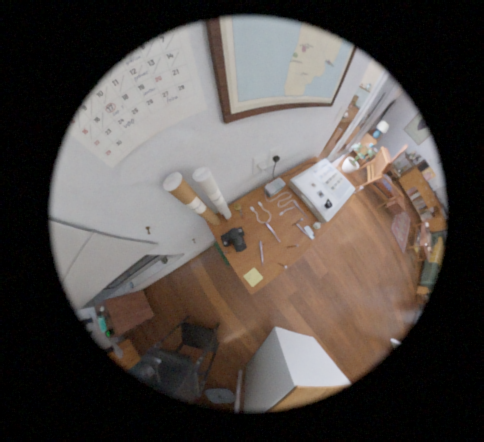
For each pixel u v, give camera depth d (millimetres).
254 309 1023
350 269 1107
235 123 277
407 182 1335
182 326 796
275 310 1009
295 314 972
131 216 287
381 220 1326
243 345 839
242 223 615
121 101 73
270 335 856
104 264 277
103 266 277
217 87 159
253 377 463
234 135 314
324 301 996
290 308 1006
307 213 626
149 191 279
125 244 319
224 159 381
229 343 850
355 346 619
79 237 131
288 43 89
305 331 869
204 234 882
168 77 93
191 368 307
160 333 826
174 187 232
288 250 554
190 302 1044
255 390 306
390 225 1276
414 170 1031
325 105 333
